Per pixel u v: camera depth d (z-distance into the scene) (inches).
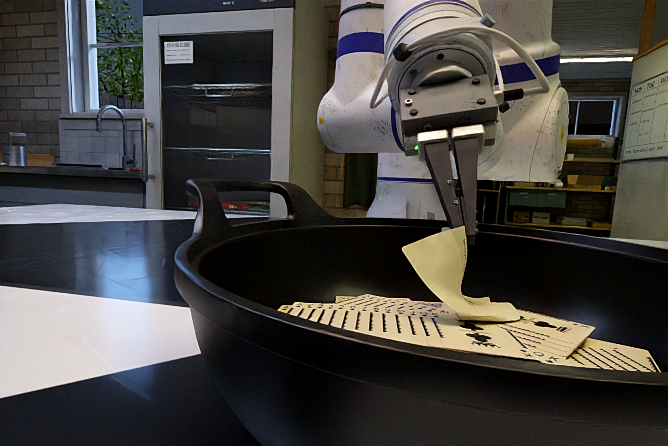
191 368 8.50
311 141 70.02
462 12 12.79
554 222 267.34
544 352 6.38
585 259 9.38
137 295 13.24
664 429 2.46
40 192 71.04
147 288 14.07
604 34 179.03
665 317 7.49
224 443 6.19
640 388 2.43
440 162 10.76
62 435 6.23
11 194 72.63
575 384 2.47
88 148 94.14
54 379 7.84
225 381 4.39
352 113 20.84
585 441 2.68
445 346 6.18
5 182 72.62
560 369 2.57
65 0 90.67
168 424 6.60
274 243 9.88
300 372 3.37
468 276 11.32
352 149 22.47
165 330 10.45
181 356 9.03
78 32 94.45
